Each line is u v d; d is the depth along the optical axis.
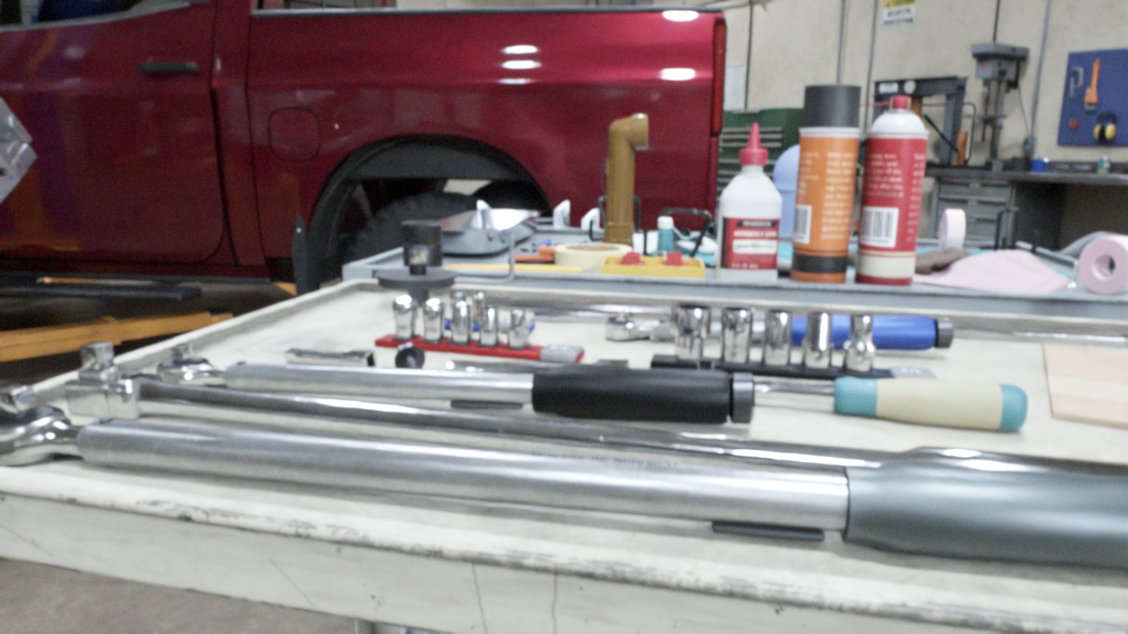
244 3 3.038
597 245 1.127
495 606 0.298
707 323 0.565
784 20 7.673
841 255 0.902
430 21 2.941
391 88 2.951
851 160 0.880
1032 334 0.673
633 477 0.327
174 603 1.736
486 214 1.459
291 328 0.694
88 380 0.460
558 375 0.460
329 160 3.041
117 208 3.225
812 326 0.551
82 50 3.109
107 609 1.706
